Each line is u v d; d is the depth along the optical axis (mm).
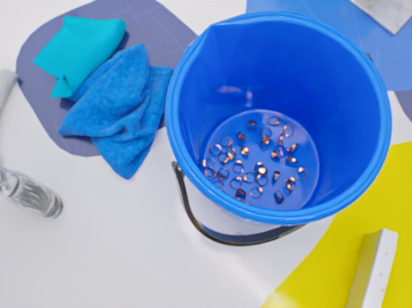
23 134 755
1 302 670
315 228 689
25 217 711
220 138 731
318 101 630
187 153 457
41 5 838
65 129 725
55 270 684
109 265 684
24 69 795
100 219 706
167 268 680
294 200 696
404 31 789
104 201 715
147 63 746
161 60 786
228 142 728
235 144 727
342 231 686
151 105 732
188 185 717
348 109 558
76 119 715
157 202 711
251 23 501
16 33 821
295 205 694
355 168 503
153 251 689
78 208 713
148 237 695
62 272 683
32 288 676
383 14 792
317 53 537
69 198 718
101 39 776
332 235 685
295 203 695
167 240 693
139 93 715
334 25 796
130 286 674
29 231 704
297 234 688
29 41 813
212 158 721
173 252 687
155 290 671
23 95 778
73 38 805
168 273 678
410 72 763
